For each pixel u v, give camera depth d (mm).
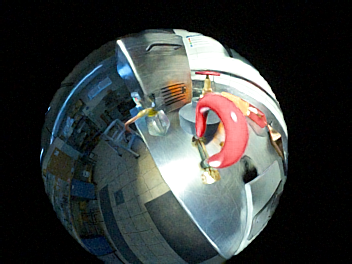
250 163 70
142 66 67
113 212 810
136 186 1007
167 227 573
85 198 722
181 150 135
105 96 1678
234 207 51
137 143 1530
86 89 854
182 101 190
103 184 1222
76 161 986
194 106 111
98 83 1099
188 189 95
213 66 118
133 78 96
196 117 77
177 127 172
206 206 72
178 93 160
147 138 182
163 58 61
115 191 1047
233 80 110
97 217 743
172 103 181
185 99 187
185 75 115
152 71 85
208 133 122
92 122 2139
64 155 650
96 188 1225
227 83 158
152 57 53
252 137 87
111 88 1655
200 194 85
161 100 159
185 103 201
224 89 202
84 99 1109
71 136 1502
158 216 687
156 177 1004
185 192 94
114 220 709
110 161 1546
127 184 1067
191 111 117
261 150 61
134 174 1134
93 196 943
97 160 1886
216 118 98
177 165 122
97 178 1403
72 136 1562
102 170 1489
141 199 874
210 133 122
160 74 97
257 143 73
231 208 53
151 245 411
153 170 1077
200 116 70
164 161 133
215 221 53
